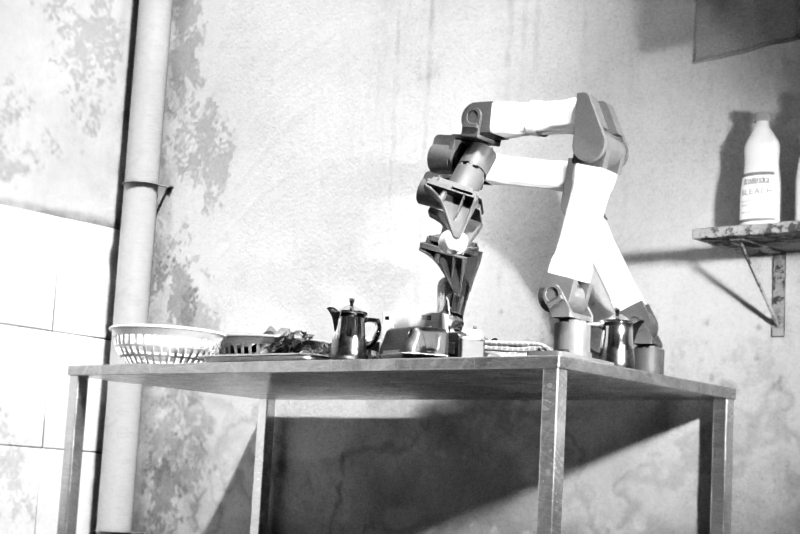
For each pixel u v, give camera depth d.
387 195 3.718
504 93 3.541
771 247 2.995
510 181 3.230
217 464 3.945
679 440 3.133
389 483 3.586
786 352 3.014
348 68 3.859
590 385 2.895
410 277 3.636
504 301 3.456
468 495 3.441
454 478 3.472
